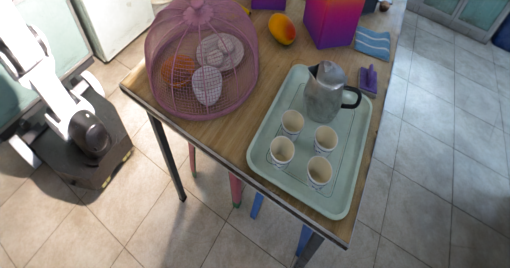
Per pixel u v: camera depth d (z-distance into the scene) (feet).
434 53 7.109
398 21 3.356
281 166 1.957
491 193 4.738
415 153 5.203
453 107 5.973
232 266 3.956
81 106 4.125
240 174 2.090
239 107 2.415
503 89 6.433
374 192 4.703
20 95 4.854
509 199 4.674
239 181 4.009
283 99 2.463
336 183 2.016
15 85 4.707
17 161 4.744
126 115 5.466
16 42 3.164
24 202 4.310
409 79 6.436
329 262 4.025
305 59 2.820
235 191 4.093
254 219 4.353
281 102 2.438
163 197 4.516
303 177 2.036
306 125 2.314
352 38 2.936
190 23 2.167
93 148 3.912
